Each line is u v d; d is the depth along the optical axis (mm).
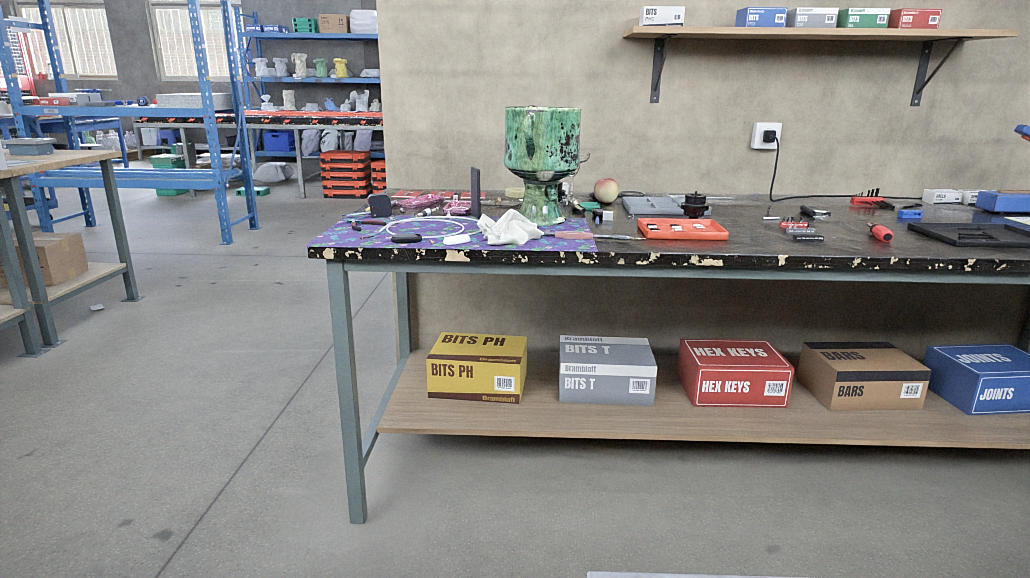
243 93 9118
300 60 8348
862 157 2077
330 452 1999
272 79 8372
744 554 1587
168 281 3647
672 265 1424
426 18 1975
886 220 1732
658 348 2323
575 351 1989
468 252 1391
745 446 2059
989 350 2033
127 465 1921
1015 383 1880
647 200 1912
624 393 1928
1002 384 1876
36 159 2775
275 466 1924
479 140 2094
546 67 2013
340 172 6137
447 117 2073
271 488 1821
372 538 1628
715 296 2250
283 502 1762
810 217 1760
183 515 1705
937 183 2097
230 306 3261
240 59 8300
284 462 1945
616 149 2091
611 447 2045
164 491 1802
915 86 1996
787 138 2064
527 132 1480
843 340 2292
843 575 1523
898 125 2040
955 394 1951
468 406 1922
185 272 3818
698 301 2258
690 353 1985
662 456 1999
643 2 1943
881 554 1593
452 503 1766
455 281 2260
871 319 2262
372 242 1431
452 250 1391
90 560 1543
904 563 1564
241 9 8873
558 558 1567
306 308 3245
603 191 1894
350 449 1603
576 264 1430
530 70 2017
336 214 5492
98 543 1599
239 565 1533
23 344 2773
